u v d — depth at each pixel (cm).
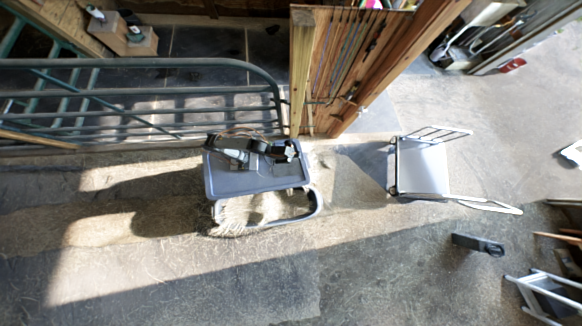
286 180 106.7
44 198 174.9
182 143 198.5
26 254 158.3
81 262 160.0
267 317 158.3
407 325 165.8
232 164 104.2
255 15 293.1
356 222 194.5
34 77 220.2
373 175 215.8
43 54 233.1
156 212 179.8
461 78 291.3
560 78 314.9
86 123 205.6
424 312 170.7
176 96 229.3
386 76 100.0
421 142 205.7
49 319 144.8
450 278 183.5
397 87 271.0
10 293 148.2
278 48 276.5
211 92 105.6
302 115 168.5
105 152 194.3
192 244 172.8
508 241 202.8
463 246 183.5
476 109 270.0
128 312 150.9
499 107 275.9
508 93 288.9
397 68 93.6
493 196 221.0
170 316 152.5
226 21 287.4
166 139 187.1
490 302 179.1
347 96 130.8
